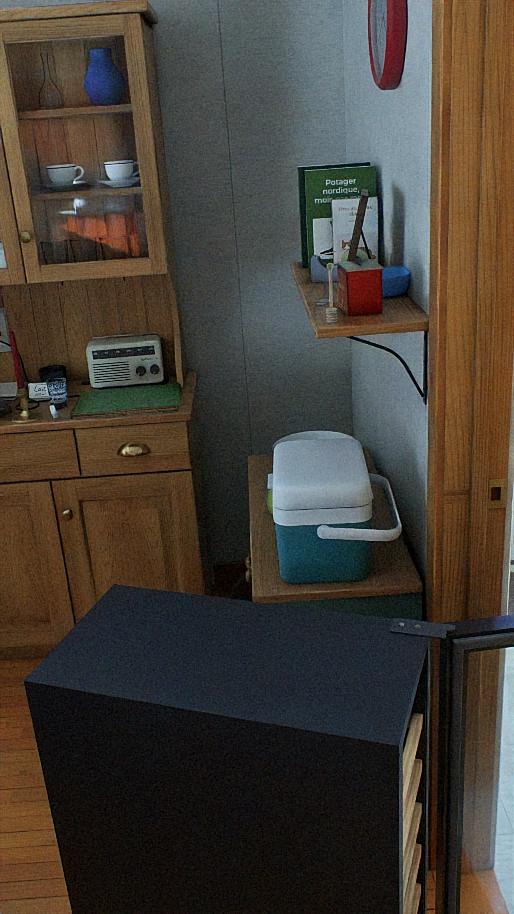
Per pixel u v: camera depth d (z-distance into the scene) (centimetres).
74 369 284.4
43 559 263.5
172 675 127.1
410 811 131.3
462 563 162.6
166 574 266.9
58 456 250.6
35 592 268.2
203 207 268.8
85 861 140.2
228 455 301.1
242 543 314.6
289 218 270.8
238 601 145.5
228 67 253.7
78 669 130.1
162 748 124.1
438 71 131.6
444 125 133.1
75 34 221.0
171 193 266.9
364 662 126.9
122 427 247.7
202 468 298.9
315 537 172.8
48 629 273.2
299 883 125.5
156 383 274.5
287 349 287.0
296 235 272.8
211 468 302.8
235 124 259.7
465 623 135.3
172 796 127.3
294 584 177.7
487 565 162.9
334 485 168.7
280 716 116.7
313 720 115.4
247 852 126.6
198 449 285.8
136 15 219.7
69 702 126.8
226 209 269.2
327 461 180.1
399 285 172.2
